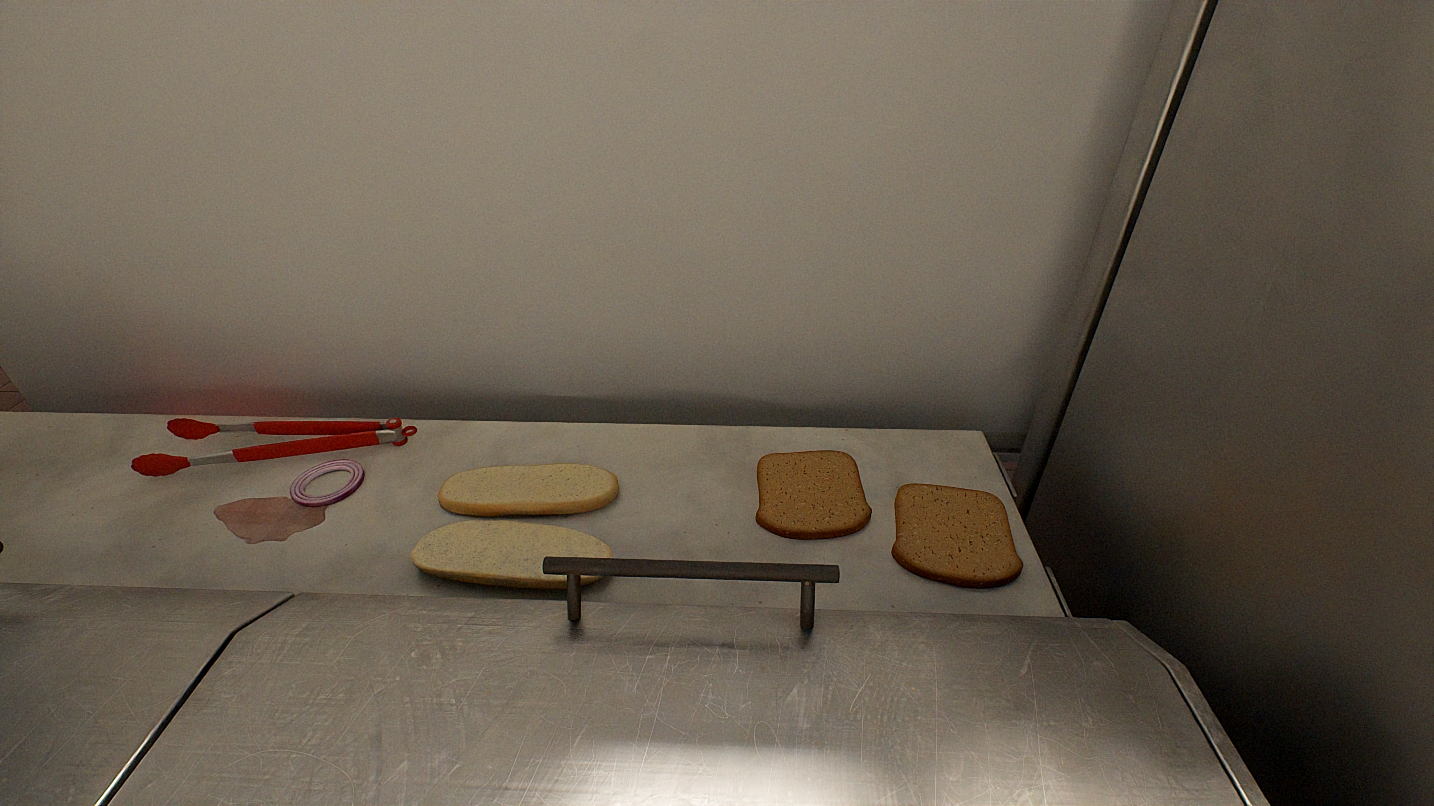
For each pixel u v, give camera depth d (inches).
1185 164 20.38
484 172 29.47
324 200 30.58
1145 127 22.60
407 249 31.81
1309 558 15.68
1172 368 20.82
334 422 29.39
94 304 34.47
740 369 34.88
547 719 15.34
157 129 29.06
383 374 36.18
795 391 35.53
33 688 16.15
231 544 24.97
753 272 31.64
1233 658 18.03
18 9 26.56
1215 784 13.98
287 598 19.63
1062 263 30.64
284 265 32.62
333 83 27.61
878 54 26.02
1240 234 18.06
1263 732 16.96
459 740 14.96
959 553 23.56
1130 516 22.93
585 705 15.61
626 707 15.56
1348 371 14.76
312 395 37.27
